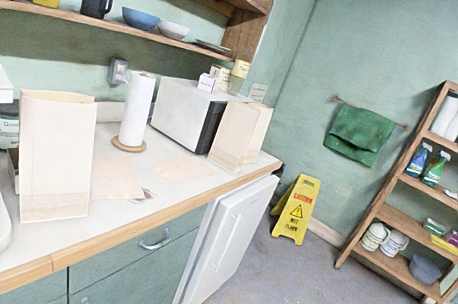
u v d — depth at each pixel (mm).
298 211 2276
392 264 1939
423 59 1882
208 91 1206
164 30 1033
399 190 2111
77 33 898
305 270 2020
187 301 1234
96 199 681
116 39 1035
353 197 2344
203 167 1071
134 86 905
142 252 790
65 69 927
